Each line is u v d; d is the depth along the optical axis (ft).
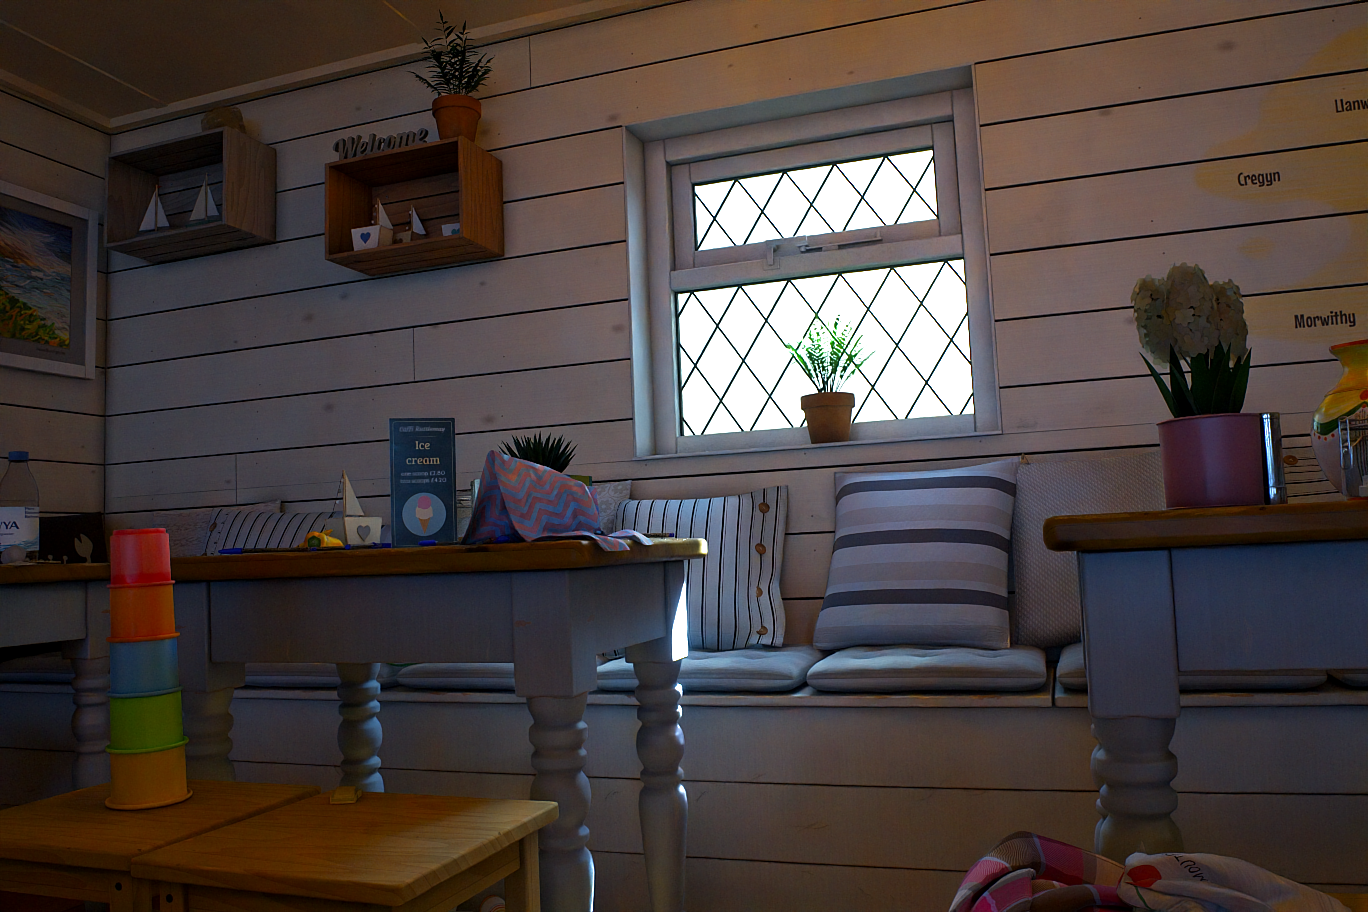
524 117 9.218
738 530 7.929
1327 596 3.294
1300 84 7.180
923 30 8.097
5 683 8.765
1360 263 6.988
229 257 10.215
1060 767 6.001
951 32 8.023
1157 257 7.427
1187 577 3.437
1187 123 7.415
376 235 8.920
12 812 4.159
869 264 8.559
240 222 9.586
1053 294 7.649
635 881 6.802
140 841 3.683
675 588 5.908
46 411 9.979
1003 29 7.893
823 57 8.350
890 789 6.310
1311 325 7.064
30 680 8.723
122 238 10.076
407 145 8.931
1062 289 7.630
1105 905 2.436
